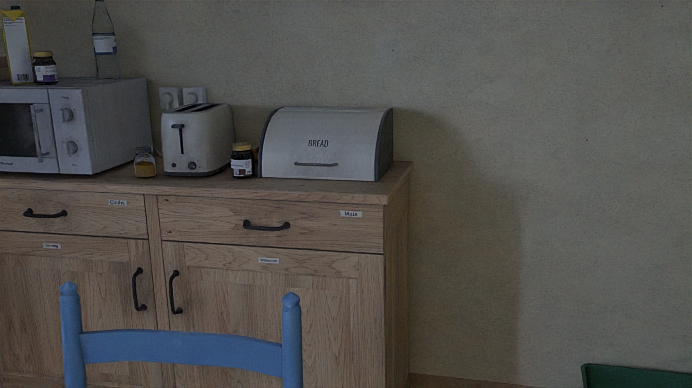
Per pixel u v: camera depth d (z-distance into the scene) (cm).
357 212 181.8
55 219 207.5
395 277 201.4
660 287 208.7
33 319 219.8
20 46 210.4
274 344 96.6
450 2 202.8
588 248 211.2
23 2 239.2
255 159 218.2
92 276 209.6
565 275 215.2
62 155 203.9
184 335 99.8
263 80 224.1
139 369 215.1
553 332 221.0
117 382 218.6
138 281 205.6
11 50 209.6
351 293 189.2
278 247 191.5
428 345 233.5
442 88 209.9
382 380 193.1
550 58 199.8
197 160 200.5
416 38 208.0
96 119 203.9
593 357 219.7
